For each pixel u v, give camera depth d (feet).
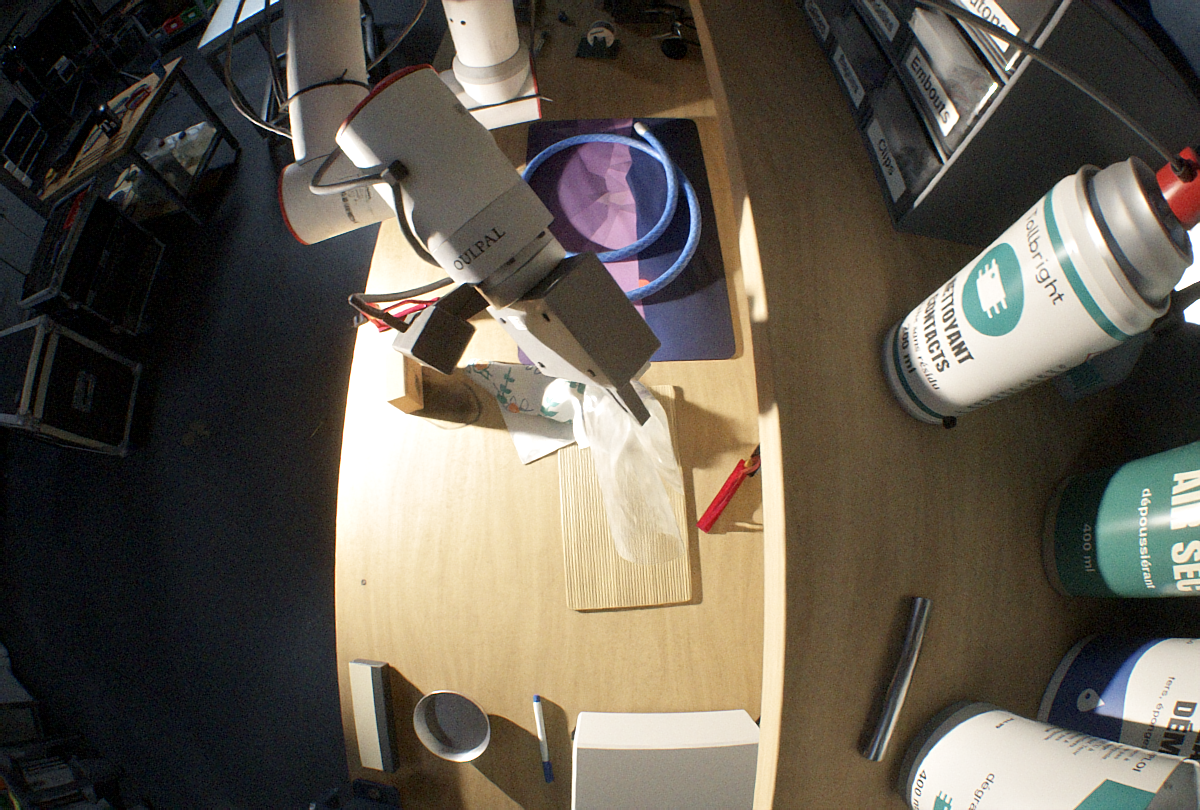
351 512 2.105
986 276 0.393
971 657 0.505
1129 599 0.491
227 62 0.981
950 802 0.328
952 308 0.457
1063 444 0.586
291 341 5.544
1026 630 0.507
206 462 5.107
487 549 2.066
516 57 1.867
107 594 4.482
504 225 0.897
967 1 0.353
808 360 0.627
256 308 5.697
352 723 1.815
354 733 1.800
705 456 2.171
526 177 2.529
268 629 4.557
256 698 4.285
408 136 0.781
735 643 1.942
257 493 5.011
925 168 0.651
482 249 0.904
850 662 0.518
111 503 4.896
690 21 3.070
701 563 2.044
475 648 1.944
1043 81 0.316
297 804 3.871
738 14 0.856
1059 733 0.276
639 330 0.998
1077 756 0.217
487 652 1.940
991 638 0.510
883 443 0.595
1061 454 0.582
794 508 0.575
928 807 0.362
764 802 0.487
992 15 0.321
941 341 0.483
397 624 1.966
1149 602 0.432
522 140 2.683
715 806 1.399
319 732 4.223
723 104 0.787
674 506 2.103
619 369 0.985
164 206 5.526
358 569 2.032
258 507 4.965
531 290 0.982
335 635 4.582
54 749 3.087
